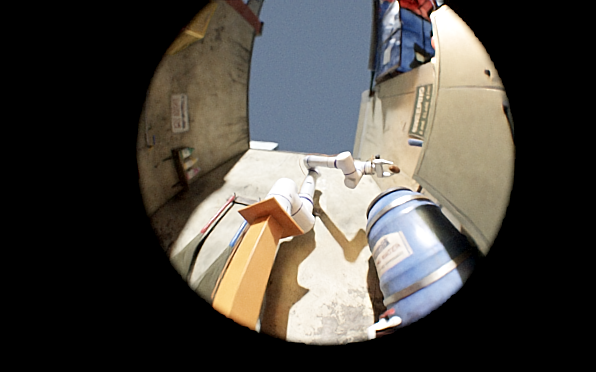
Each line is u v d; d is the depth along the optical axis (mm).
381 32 1344
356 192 1371
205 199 884
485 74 115
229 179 1276
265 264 314
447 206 253
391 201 513
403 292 201
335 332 216
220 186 1120
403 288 215
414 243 305
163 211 508
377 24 1448
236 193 1082
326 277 528
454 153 256
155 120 478
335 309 350
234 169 1511
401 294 201
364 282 496
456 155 249
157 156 547
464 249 185
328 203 1156
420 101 848
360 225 923
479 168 171
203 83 1010
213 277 315
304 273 538
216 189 1058
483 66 113
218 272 356
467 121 210
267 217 458
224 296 143
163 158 627
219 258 437
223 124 1541
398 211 445
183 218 593
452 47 199
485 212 127
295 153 2384
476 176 178
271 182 1372
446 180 276
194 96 932
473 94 177
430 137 357
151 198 411
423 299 138
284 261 589
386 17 1107
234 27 1100
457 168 242
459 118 237
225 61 1250
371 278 517
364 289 455
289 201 604
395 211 458
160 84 421
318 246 723
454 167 253
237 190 1127
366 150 2124
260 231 388
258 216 482
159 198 525
